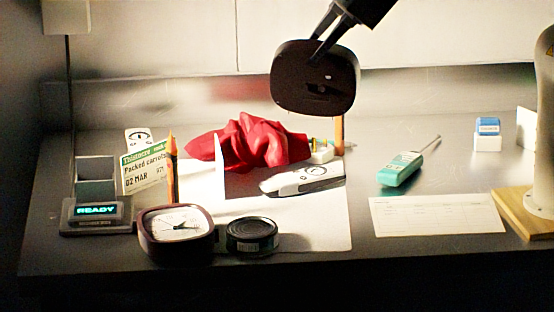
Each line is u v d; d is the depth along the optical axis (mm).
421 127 2852
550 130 2410
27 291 2347
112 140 2823
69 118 2858
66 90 2835
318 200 2559
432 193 2582
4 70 2855
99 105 2852
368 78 2872
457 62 2884
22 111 2891
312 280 2377
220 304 2407
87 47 2849
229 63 2884
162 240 2340
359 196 2577
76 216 2457
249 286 2398
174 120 2876
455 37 2897
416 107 2903
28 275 2338
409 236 2435
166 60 2872
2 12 2808
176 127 2875
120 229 2454
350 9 2241
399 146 2771
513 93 2907
